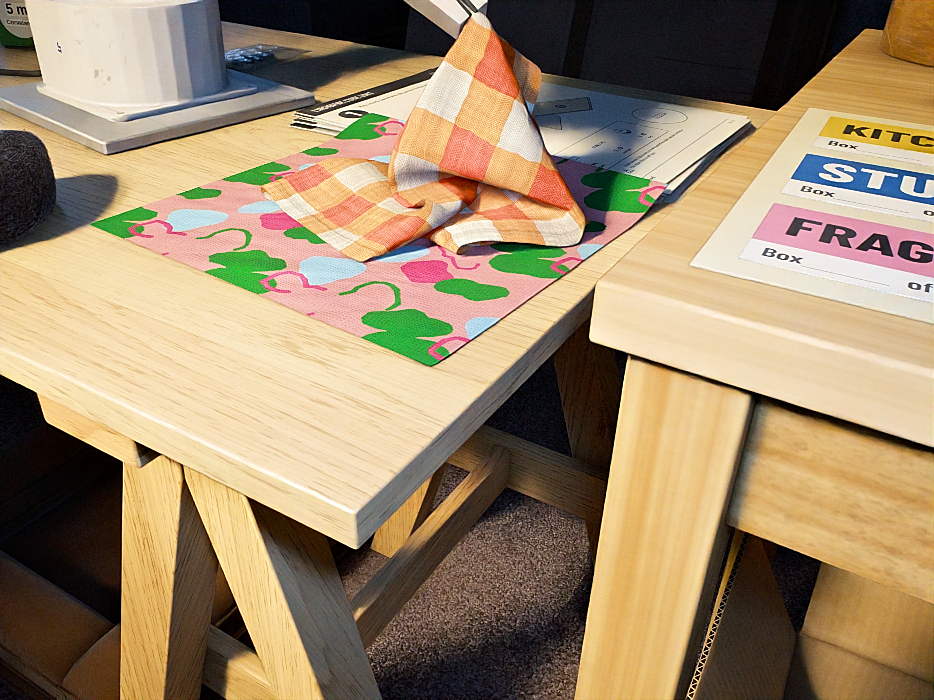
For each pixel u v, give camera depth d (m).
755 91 2.524
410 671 0.968
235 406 0.324
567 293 0.414
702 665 0.565
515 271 0.431
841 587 0.719
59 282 0.410
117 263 0.429
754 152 0.351
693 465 0.268
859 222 0.284
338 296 0.402
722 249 0.263
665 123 0.644
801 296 0.238
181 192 0.517
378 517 0.290
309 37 0.929
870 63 0.507
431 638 1.009
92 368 0.345
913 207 0.298
